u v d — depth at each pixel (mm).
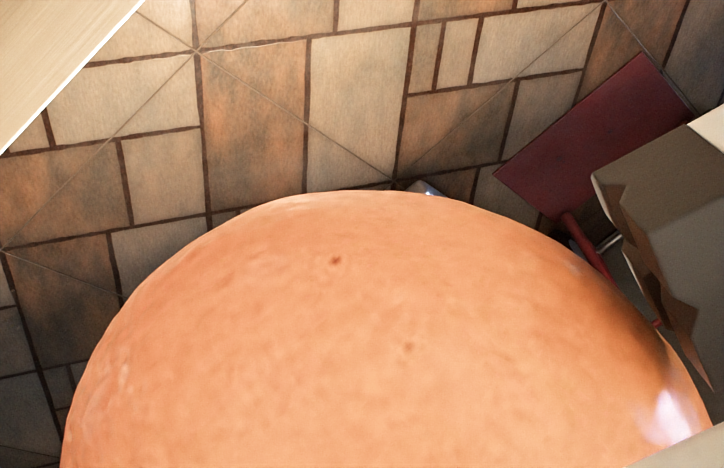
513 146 1821
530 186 1919
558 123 1805
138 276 1741
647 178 79
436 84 1632
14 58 361
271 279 80
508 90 1702
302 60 1498
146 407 80
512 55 1641
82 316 1771
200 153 1570
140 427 80
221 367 77
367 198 90
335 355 74
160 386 80
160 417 79
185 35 1392
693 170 77
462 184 1854
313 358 74
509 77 1679
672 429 80
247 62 1465
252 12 1401
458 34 1565
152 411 80
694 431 82
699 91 1885
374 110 1629
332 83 1553
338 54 1513
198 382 78
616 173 83
